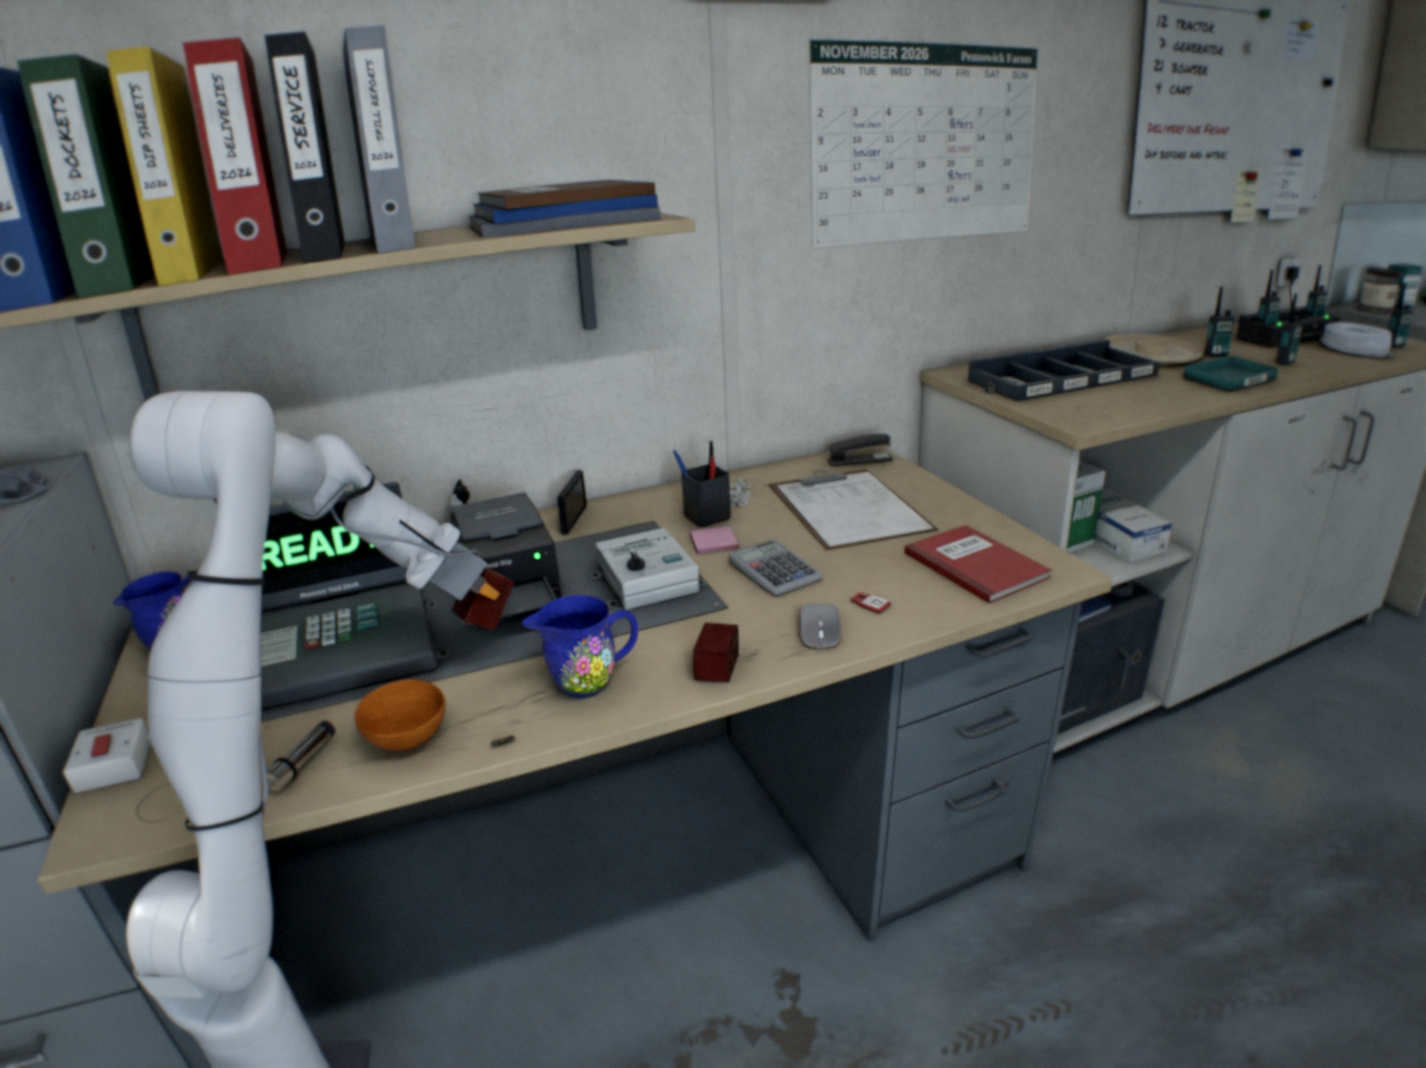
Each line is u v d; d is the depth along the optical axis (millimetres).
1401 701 2072
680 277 1686
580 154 1522
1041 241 1992
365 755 1065
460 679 1216
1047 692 1490
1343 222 2418
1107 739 2061
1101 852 1730
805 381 1886
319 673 1175
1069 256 2042
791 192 1706
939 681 1359
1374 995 1341
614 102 1508
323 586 1368
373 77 1101
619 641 1292
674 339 1732
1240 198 2170
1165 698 2045
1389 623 2409
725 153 1622
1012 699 1455
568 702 1158
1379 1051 1247
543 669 1232
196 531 1503
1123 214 2061
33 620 1049
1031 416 1663
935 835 1524
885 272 1860
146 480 650
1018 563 1412
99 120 1021
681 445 1829
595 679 1140
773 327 1806
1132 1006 1393
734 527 1631
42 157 978
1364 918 1491
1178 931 1525
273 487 826
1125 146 1985
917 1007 1439
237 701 652
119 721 1134
